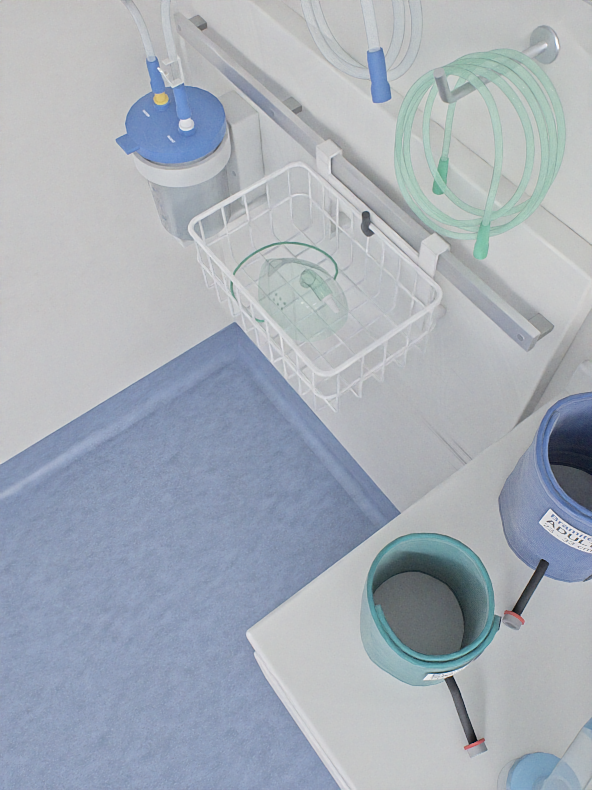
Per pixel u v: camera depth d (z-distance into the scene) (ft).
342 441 4.955
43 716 4.500
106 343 4.778
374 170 2.497
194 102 2.907
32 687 4.587
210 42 2.797
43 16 2.978
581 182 1.876
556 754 1.847
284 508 5.136
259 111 2.985
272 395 5.591
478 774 1.829
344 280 3.213
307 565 4.926
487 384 2.666
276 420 5.491
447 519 2.167
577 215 1.953
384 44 2.231
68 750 4.400
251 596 4.833
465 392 2.846
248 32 2.696
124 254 4.280
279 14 2.523
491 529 2.148
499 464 2.251
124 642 4.708
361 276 3.047
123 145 2.794
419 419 3.629
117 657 4.663
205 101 2.908
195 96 2.925
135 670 4.620
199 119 2.855
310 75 2.501
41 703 4.538
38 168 3.487
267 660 1.983
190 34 2.865
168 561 4.969
